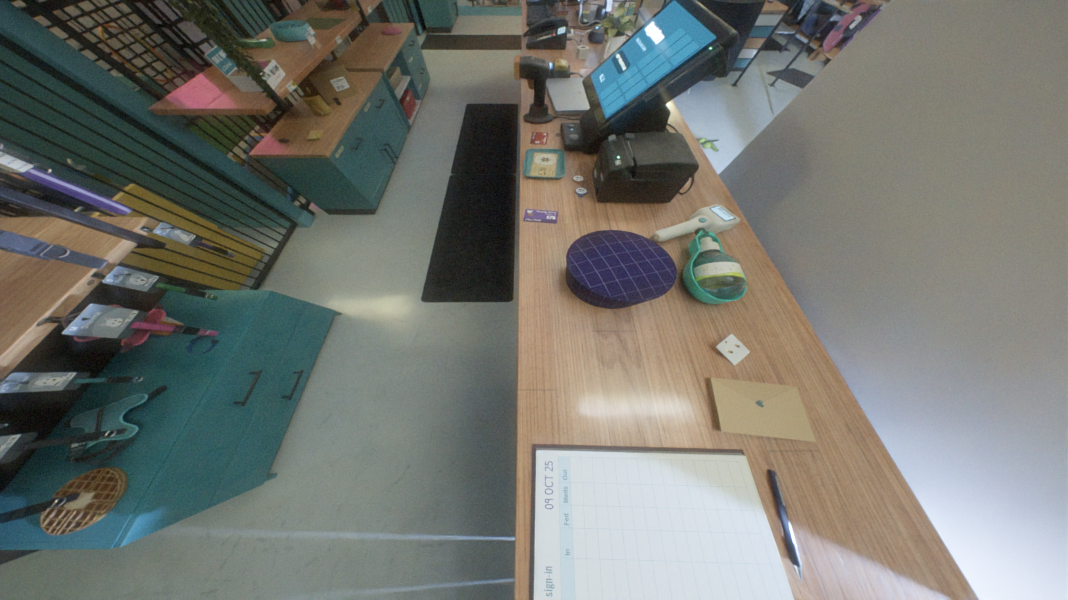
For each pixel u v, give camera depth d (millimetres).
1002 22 380
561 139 812
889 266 498
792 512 349
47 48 814
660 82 526
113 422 751
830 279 594
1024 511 362
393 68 2248
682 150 551
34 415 782
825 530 340
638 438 393
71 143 1129
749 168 811
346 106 1589
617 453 373
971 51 406
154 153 1182
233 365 901
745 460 369
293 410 1132
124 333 597
